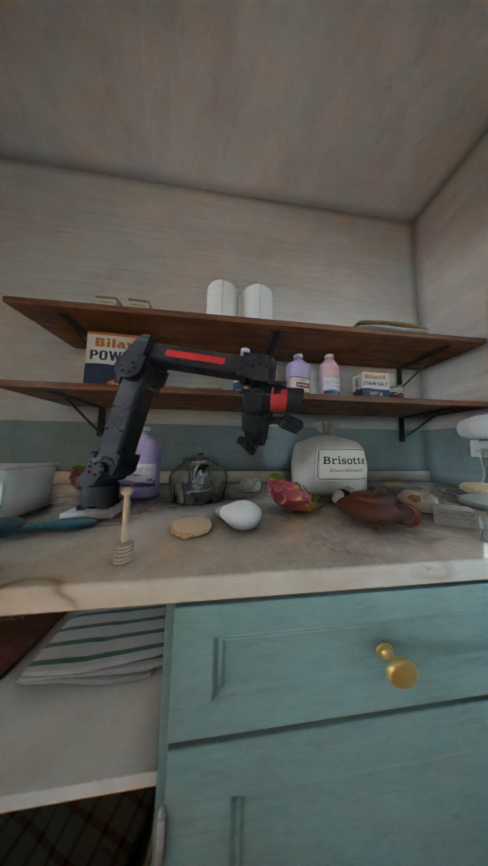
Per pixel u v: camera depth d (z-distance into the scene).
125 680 0.278
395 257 0.931
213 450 0.755
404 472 0.824
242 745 0.186
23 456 0.678
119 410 0.373
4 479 0.332
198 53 0.553
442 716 0.211
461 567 0.226
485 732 0.215
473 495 0.473
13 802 0.187
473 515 0.326
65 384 0.496
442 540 0.279
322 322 0.857
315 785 0.196
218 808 0.180
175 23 0.515
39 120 0.670
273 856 0.187
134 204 0.803
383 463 0.833
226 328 0.597
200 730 0.183
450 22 0.510
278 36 0.529
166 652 0.203
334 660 0.209
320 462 0.534
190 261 0.810
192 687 0.186
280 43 0.538
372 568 0.214
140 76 0.588
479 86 0.598
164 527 0.314
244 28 0.520
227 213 0.848
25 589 0.176
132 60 0.564
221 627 0.193
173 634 0.188
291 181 0.815
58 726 0.234
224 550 0.245
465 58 0.556
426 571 0.221
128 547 0.219
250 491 0.590
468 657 0.224
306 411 0.753
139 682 0.278
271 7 0.495
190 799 0.178
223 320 0.561
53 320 0.568
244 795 0.186
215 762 0.183
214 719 0.186
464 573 0.226
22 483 0.357
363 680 0.206
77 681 0.275
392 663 0.188
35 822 0.372
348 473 0.529
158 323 0.577
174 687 0.184
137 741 0.222
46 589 0.177
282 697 0.194
